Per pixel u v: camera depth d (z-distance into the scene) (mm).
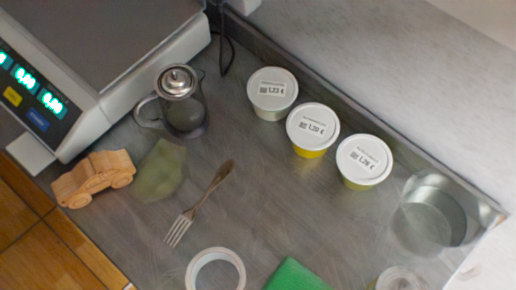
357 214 864
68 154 886
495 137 708
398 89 786
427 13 633
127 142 932
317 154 892
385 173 830
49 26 906
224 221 863
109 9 922
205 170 905
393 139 855
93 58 876
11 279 1682
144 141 932
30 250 1722
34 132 888
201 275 824
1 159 1870
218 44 1025
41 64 898
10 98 906
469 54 633
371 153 849
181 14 915
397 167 900
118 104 903
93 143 933
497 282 1014
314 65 917
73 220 870
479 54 621
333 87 894
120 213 873
